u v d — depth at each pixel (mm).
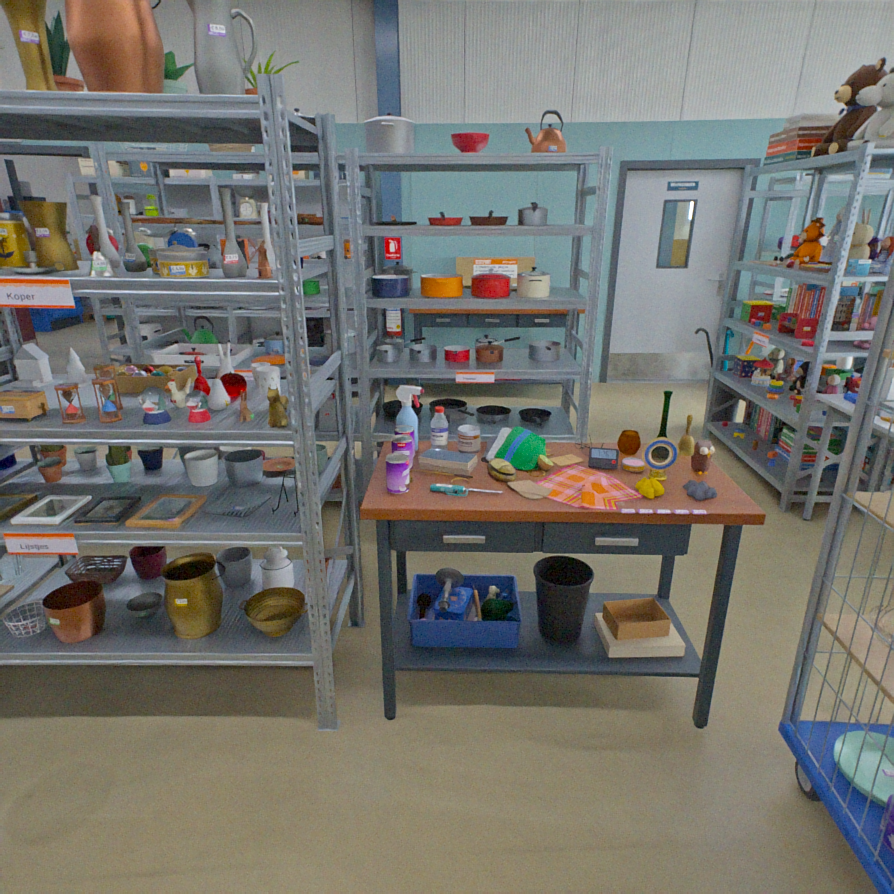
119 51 1525
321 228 3150
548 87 5724
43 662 2081
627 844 1772
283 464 2391
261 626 2071
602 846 1766
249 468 2179
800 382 4115
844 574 3090
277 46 5672
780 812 1874
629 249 6237
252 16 5600
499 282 3298
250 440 1789
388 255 6050
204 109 1494
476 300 3254
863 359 6454
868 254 3647
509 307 3262
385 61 5487
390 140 3056
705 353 6584
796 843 1786
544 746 2084
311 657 2050
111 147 5940
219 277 1698
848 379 4112
